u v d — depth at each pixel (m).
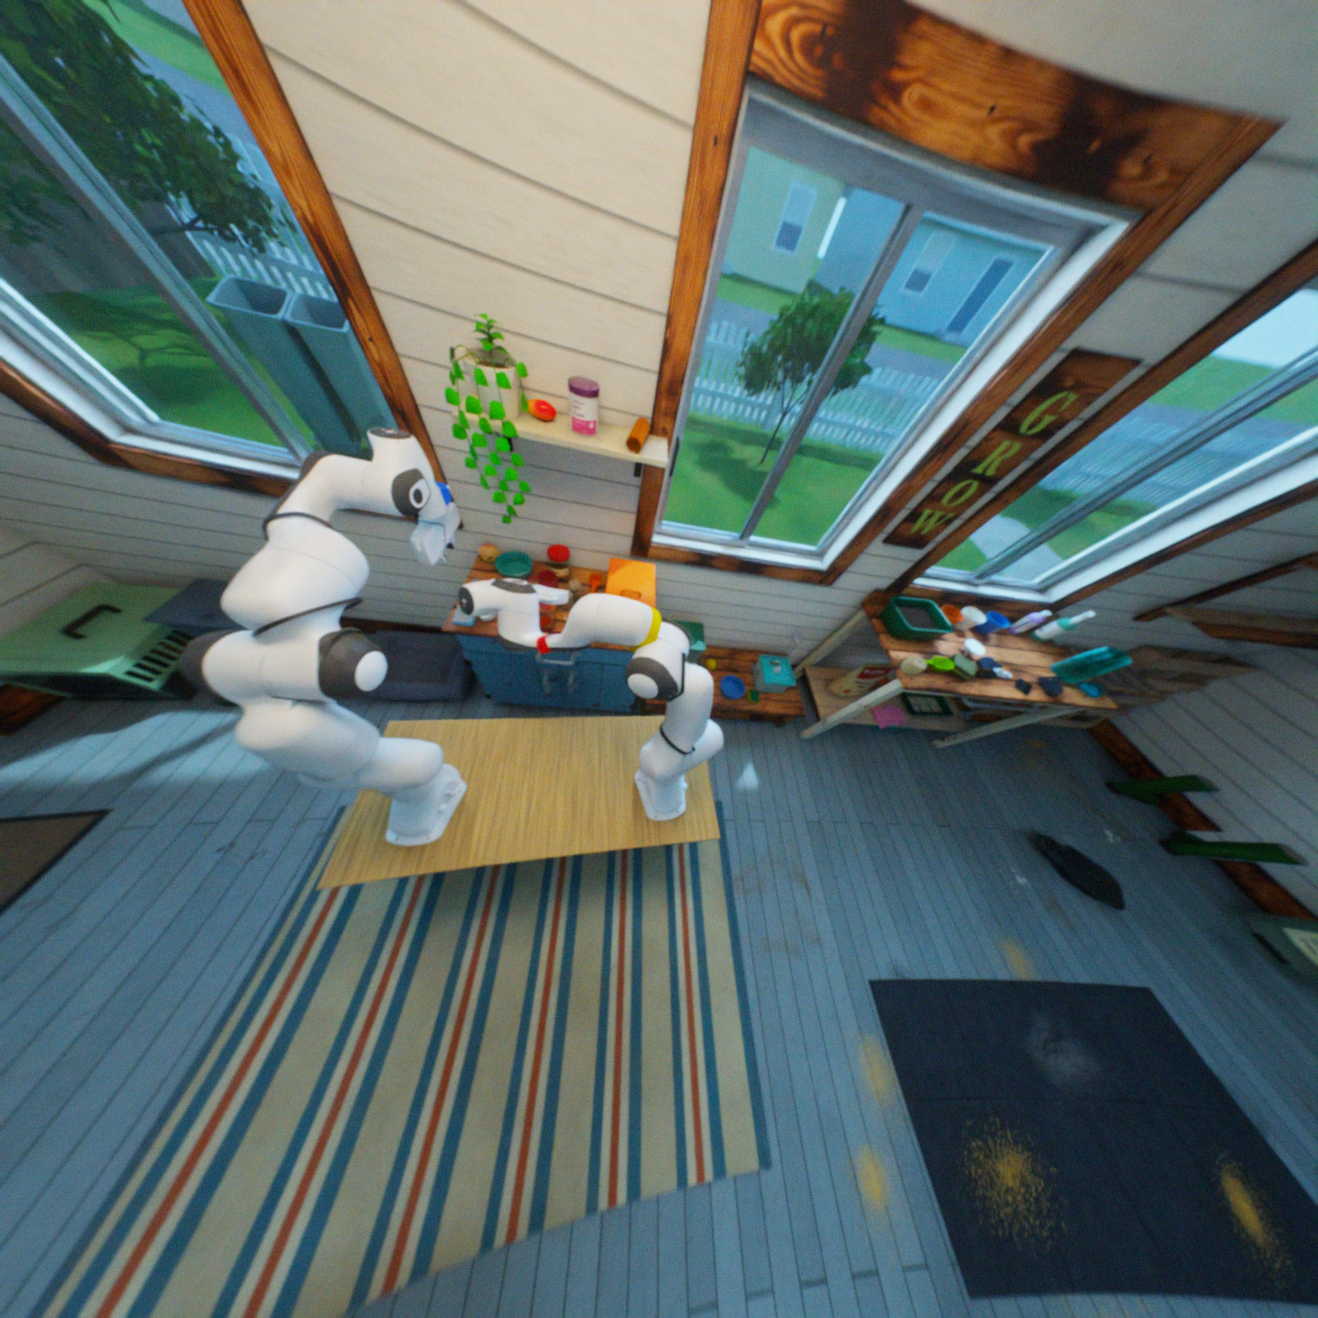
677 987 1.361
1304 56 0.664
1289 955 1.925
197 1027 1.134
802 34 0.581
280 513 0.538
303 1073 1.111
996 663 1.516
